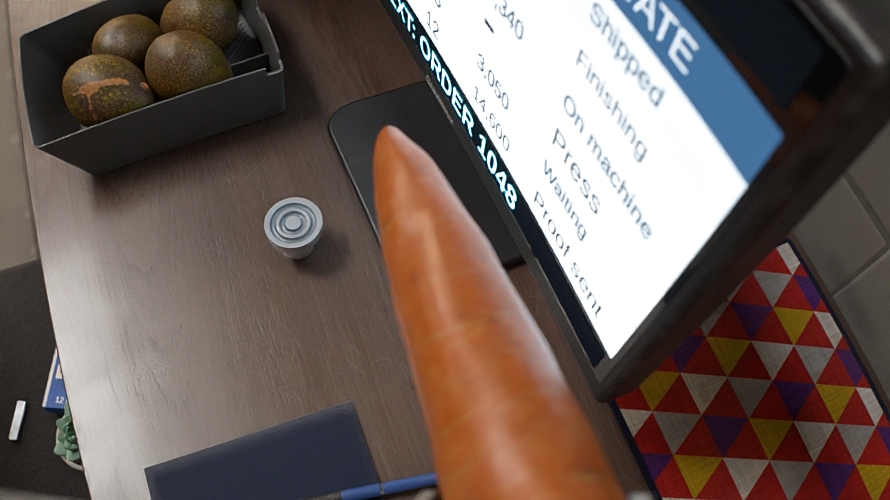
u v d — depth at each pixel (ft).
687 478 1.762
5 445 2.793
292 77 2.298
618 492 0.708
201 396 1.902
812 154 0.651
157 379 1.924
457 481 0.739
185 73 1.948
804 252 2.001
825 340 1.885
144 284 2.033
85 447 1.859
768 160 0.718
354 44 2.344
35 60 2.161
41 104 2.087
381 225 0.995
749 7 0.645
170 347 1.957
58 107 2.177
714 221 0.861
